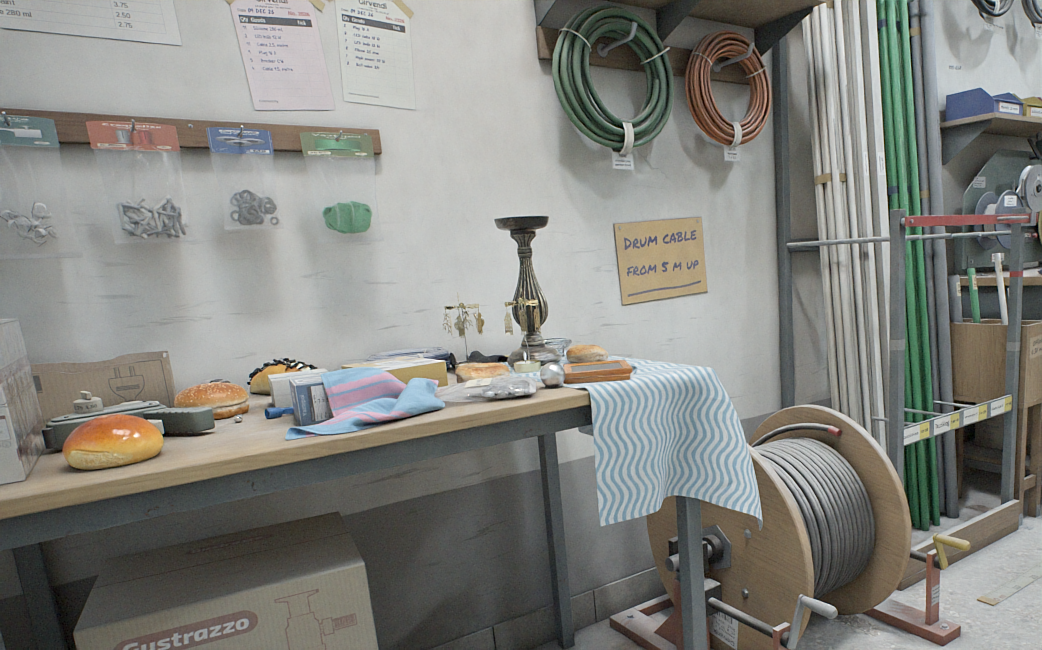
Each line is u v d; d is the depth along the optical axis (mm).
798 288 2370
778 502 1583
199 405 1119
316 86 1455
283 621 1073
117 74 1270
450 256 1666
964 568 2239
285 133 1419
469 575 1799
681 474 1354
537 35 1713
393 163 1564
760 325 2288
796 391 2428
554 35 1731
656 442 1263
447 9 1590
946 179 2787
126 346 1326
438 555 1743
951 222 2027
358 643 1133
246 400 1179
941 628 1842
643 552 2123
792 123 2259
